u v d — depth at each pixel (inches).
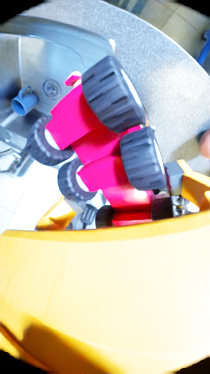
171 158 10.99
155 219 2.60
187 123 7.22
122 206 3.48
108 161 2.15
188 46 14.70
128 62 4.92
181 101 6.03
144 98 6.83
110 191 3.22
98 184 2.64
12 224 15.78
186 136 8.22
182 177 2.34
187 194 2.45
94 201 23.86
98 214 3.70
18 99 11.56
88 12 2.42
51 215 2.94
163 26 12.45
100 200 24.50
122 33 3.40
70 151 2.63
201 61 13.55
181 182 2.44
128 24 2.88
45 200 19.69
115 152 2.35
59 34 3.56
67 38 3.83
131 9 10.25
